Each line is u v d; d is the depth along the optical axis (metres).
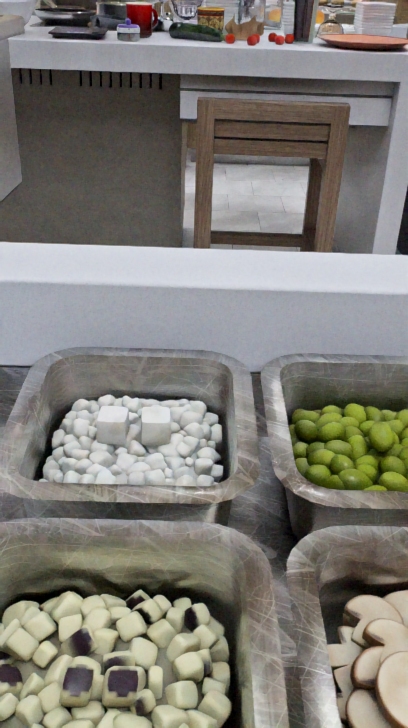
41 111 2.400
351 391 0.536
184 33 2.181
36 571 0.369
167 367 0.527
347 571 0.369
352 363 0.526
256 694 0.284
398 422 0.498
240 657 0.327
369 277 0.555
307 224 2.598
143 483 0.433
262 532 0.456
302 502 0.416
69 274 0.539
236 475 0.405
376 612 0.354
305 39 2.234
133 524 0.367
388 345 0.559
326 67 2.070
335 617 0.383
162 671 0.317
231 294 0.536
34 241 2.640
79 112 2.401
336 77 2.084
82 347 0.531
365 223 2.476
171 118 2.412
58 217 2.592
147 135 2.441
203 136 2.109
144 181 2.524
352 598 0.361
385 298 0.538
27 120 2.415
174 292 0.535
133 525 0.366
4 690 0.308
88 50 2.046
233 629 0.360
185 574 0.370
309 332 0.553
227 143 2.125
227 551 0.356
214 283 0.534
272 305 0.541
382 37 2.262
